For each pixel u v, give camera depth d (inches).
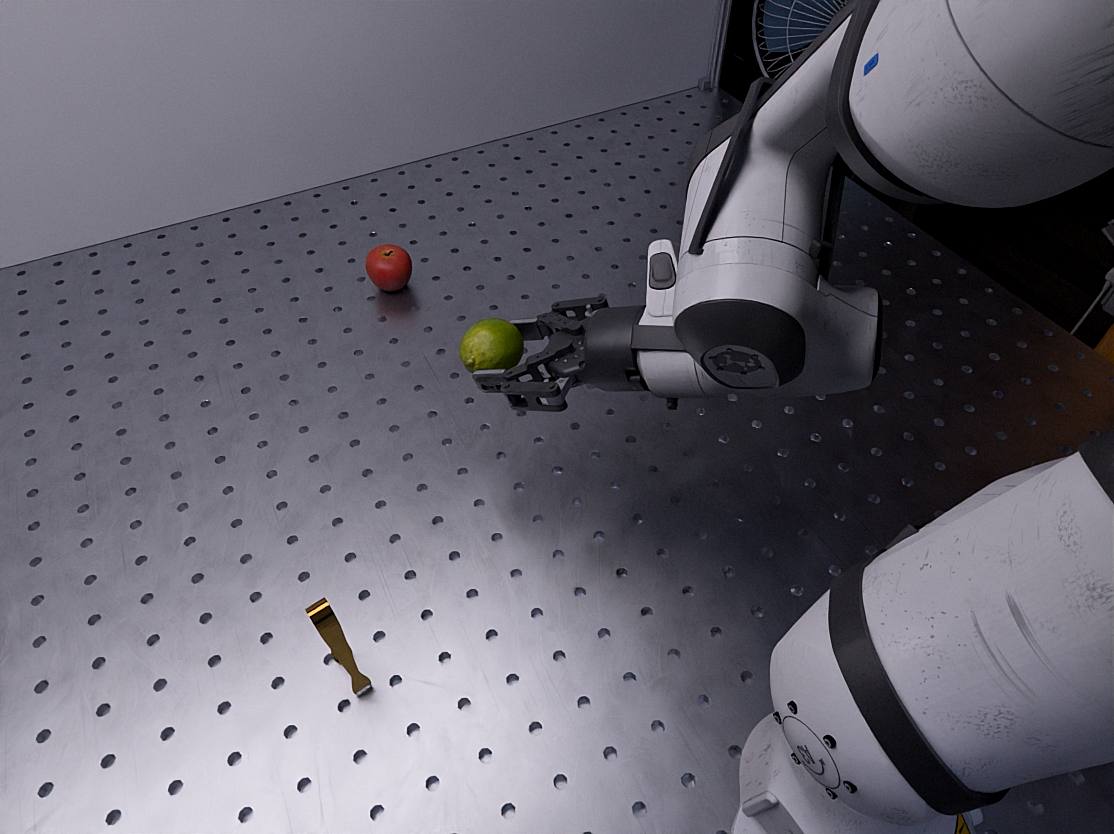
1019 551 11.53
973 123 10.47
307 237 46.21
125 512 32.87
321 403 37.03
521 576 30.60
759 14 142.72
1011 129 10.23
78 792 25.41
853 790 12.89
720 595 29.96
